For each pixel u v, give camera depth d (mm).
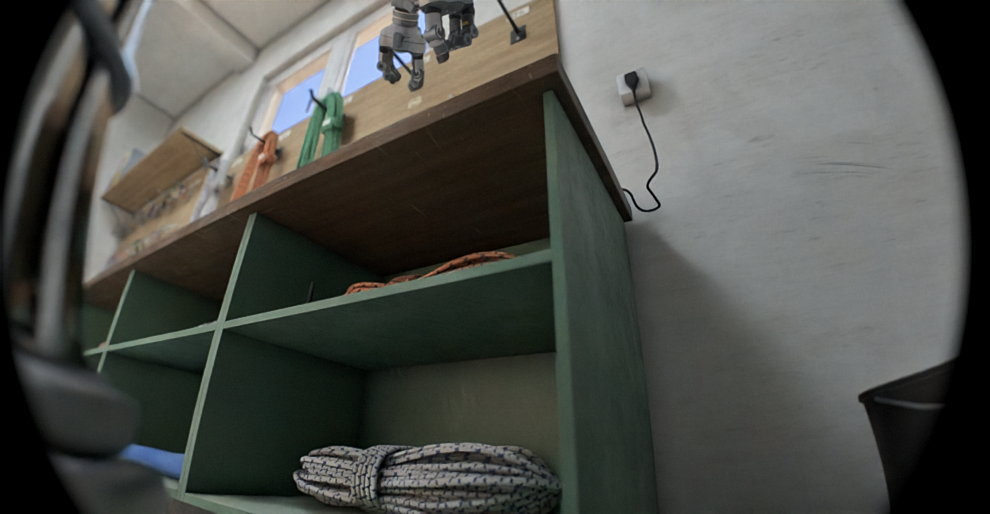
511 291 591
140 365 1245
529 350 894
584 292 538
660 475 731
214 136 2858
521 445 852
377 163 787
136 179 2831
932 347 579
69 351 184
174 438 1283
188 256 1185
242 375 839
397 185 849
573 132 682
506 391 918
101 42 212
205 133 3020
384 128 752
